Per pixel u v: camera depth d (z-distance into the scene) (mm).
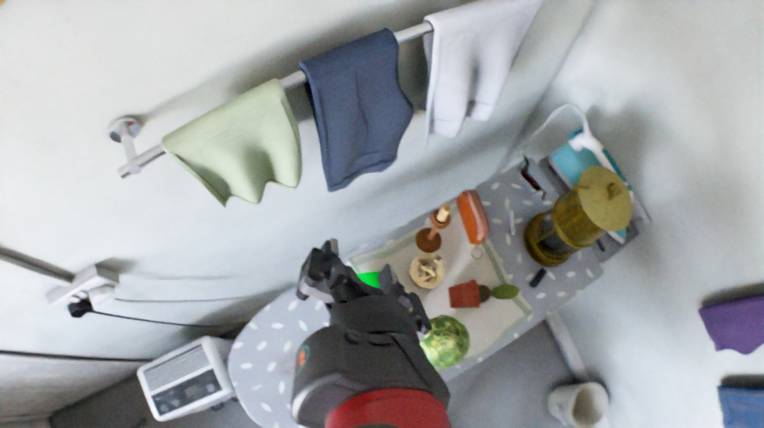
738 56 315
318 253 373
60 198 487
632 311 947
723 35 326
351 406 222
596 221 533
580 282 755
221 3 350
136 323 1101
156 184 581
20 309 683
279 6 387
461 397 1518
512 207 827
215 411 1642
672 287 738
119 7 296
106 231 621
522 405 1463
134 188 561
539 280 754
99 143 443
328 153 567
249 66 455
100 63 342
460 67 487
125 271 782
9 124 334
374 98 495
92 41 313
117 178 520
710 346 623
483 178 1444
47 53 294
